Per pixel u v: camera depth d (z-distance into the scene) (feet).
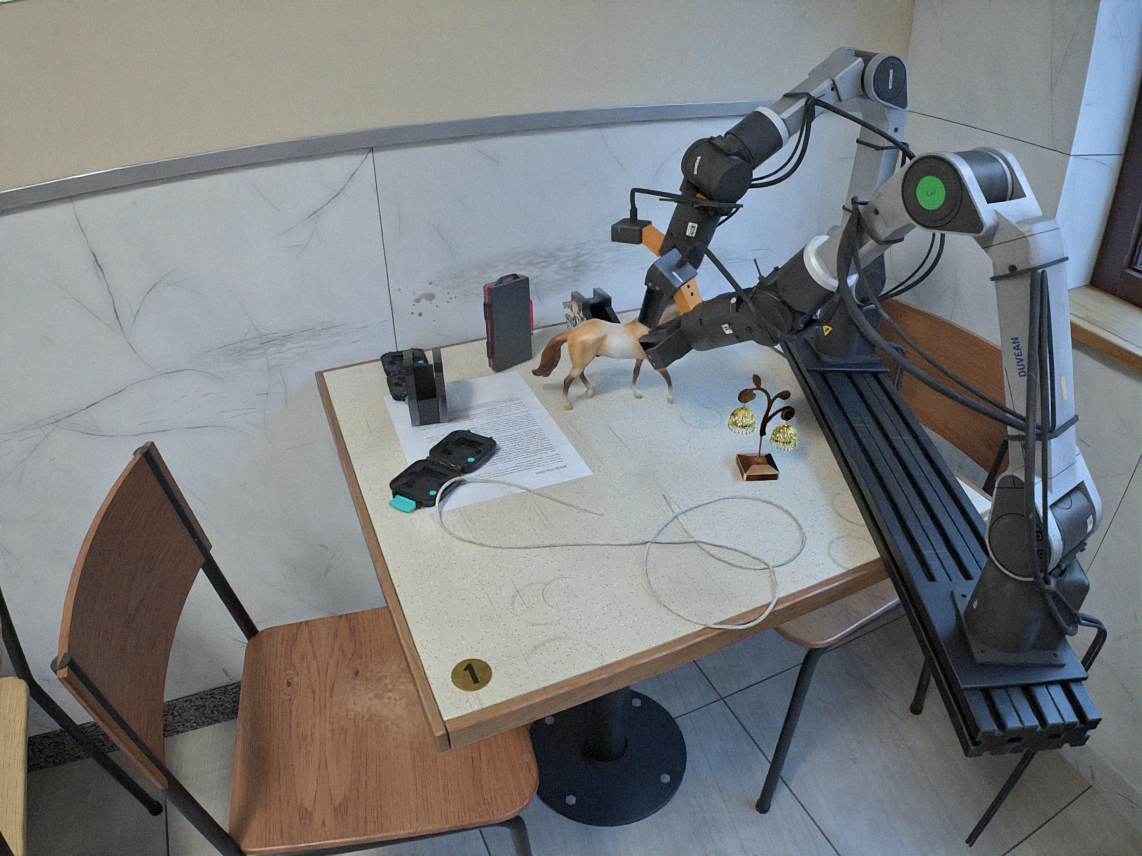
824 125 4.399
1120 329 3.620
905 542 2.424
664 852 4.007
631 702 4.893
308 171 3.350
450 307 4.006
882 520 2.542
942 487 2.680
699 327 2.748
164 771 2.273
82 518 3.687
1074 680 1.873
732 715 4.812
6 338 3.104
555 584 2.483
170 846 3.956
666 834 4.103
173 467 3.780
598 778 4.398
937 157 1.679
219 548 4.133
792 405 3.462
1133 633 3.754
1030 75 3.626
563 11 3.444
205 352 3.563
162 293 3.335
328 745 3.015
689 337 2.812
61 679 1.908
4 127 2.691
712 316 2.680
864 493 2.724
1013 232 1.623
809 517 2.758
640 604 2.399
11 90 2.635
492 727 2.062
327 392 3.624
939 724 4.645
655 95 3.863
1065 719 1.776
